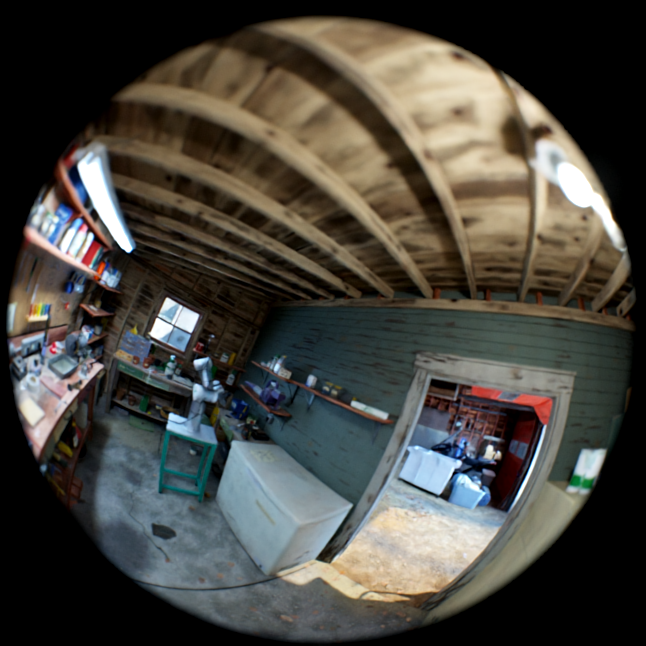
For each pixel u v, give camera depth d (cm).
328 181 63.3
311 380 184.3
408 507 217.7
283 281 237.7
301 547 74.7
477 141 26.3
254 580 46.5
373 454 129.2
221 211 105.1
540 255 53.2
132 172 49.7
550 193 21.2
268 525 82.2
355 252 132.2
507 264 77.5
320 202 87.6
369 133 41.7
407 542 122.6
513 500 142.1
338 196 70.0
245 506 101.9
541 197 23.2
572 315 53.9
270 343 300.1
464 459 376.4
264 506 92.6
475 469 336.3
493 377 94.0
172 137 37.5
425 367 132.6
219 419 215.2
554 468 31.3
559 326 64.8
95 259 76.2
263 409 241.8
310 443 172.0
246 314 331.5
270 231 126.3
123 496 53.4
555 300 70.7
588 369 35.2
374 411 130.1
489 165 32.5
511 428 397.3
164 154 43.8
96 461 57.3
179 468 146.2
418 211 74.2
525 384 74.9
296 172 68.3
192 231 125.2
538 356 74.4
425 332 146.6
